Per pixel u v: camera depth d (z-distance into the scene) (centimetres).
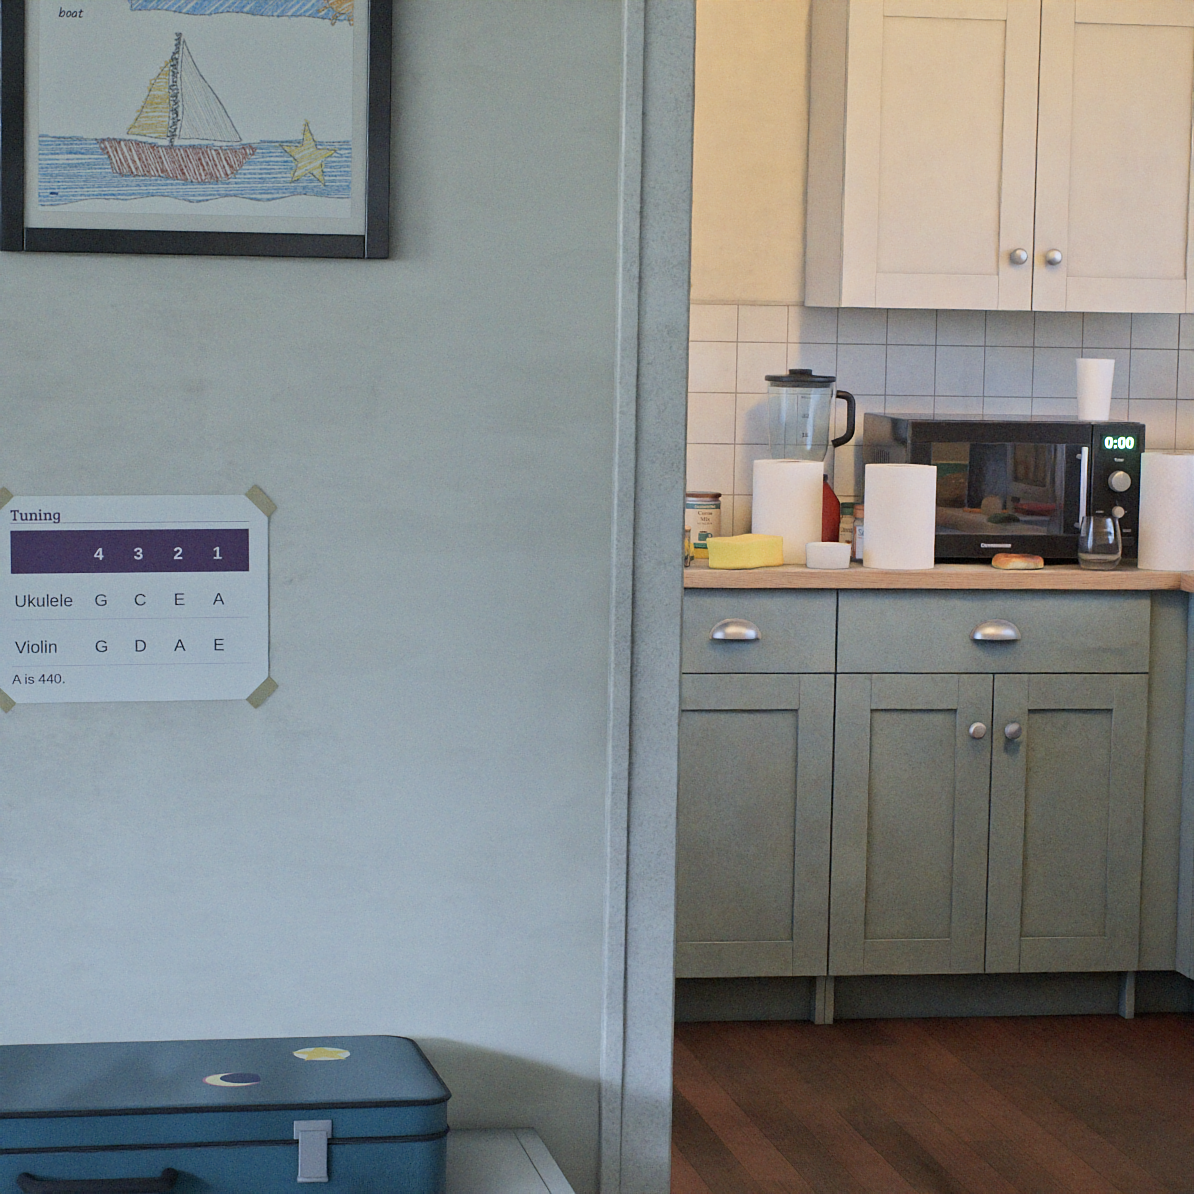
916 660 668.8
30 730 310.7
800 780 667.0
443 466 314.9
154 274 308.7
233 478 311.7
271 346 311.1
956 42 687.9
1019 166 691.8
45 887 312.2
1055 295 695.6
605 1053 320.8
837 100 691.6
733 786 665.6
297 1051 306.1
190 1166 286.1
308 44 307.4
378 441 313.6
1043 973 686.2
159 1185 282.1
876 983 680.3
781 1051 649.7
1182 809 681.4
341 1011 318.1
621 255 313.9
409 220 312.2
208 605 312.2
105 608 310.6
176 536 311.1
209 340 310.1
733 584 658.9
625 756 318.4
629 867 320.0
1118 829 679.3
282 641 313.9
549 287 315.0
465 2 311.2
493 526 316.2
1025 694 673.3
